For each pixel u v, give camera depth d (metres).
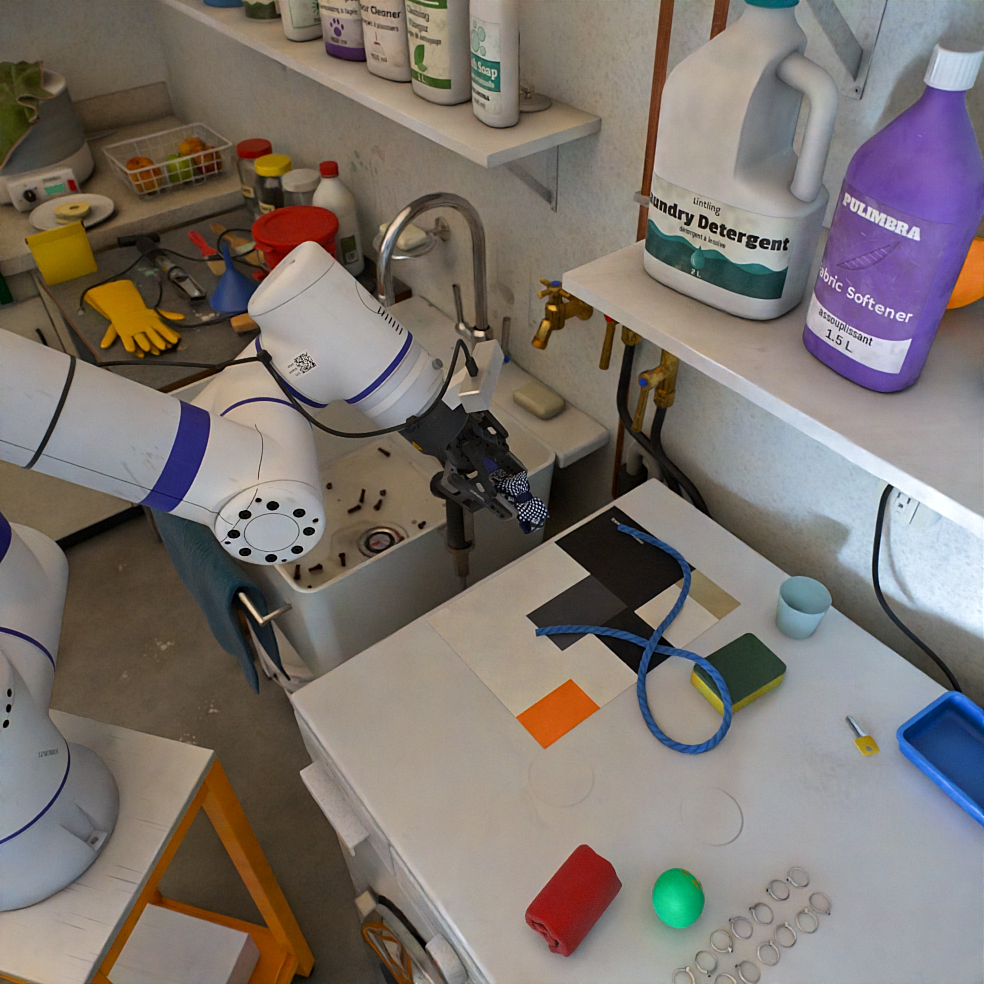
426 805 0.914
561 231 1.337
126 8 2.282
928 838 0.878
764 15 0.683
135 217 1.998
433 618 1.097
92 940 0.928
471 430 0.950
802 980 0.784
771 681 0.993
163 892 1.748
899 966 0.791
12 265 1.876
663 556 1.168
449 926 0.831
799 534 1.210
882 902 0.833
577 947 0.808
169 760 1.084
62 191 2.048
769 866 0.860
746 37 0.693
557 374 1.523
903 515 1.001
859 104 0.866
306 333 0.821
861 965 0.792
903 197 0.630
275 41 1.440
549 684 1.021
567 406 1.507
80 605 2.307
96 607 2.301
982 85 0.768
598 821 0.898
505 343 1.502
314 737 1.005
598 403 1.461
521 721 0.985
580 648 1.059
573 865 0.812
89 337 1.699
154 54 2.384
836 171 0.919
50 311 1.999
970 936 0.809
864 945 0.805
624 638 1.062
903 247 0.646
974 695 1.085
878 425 0.699
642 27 1.040
